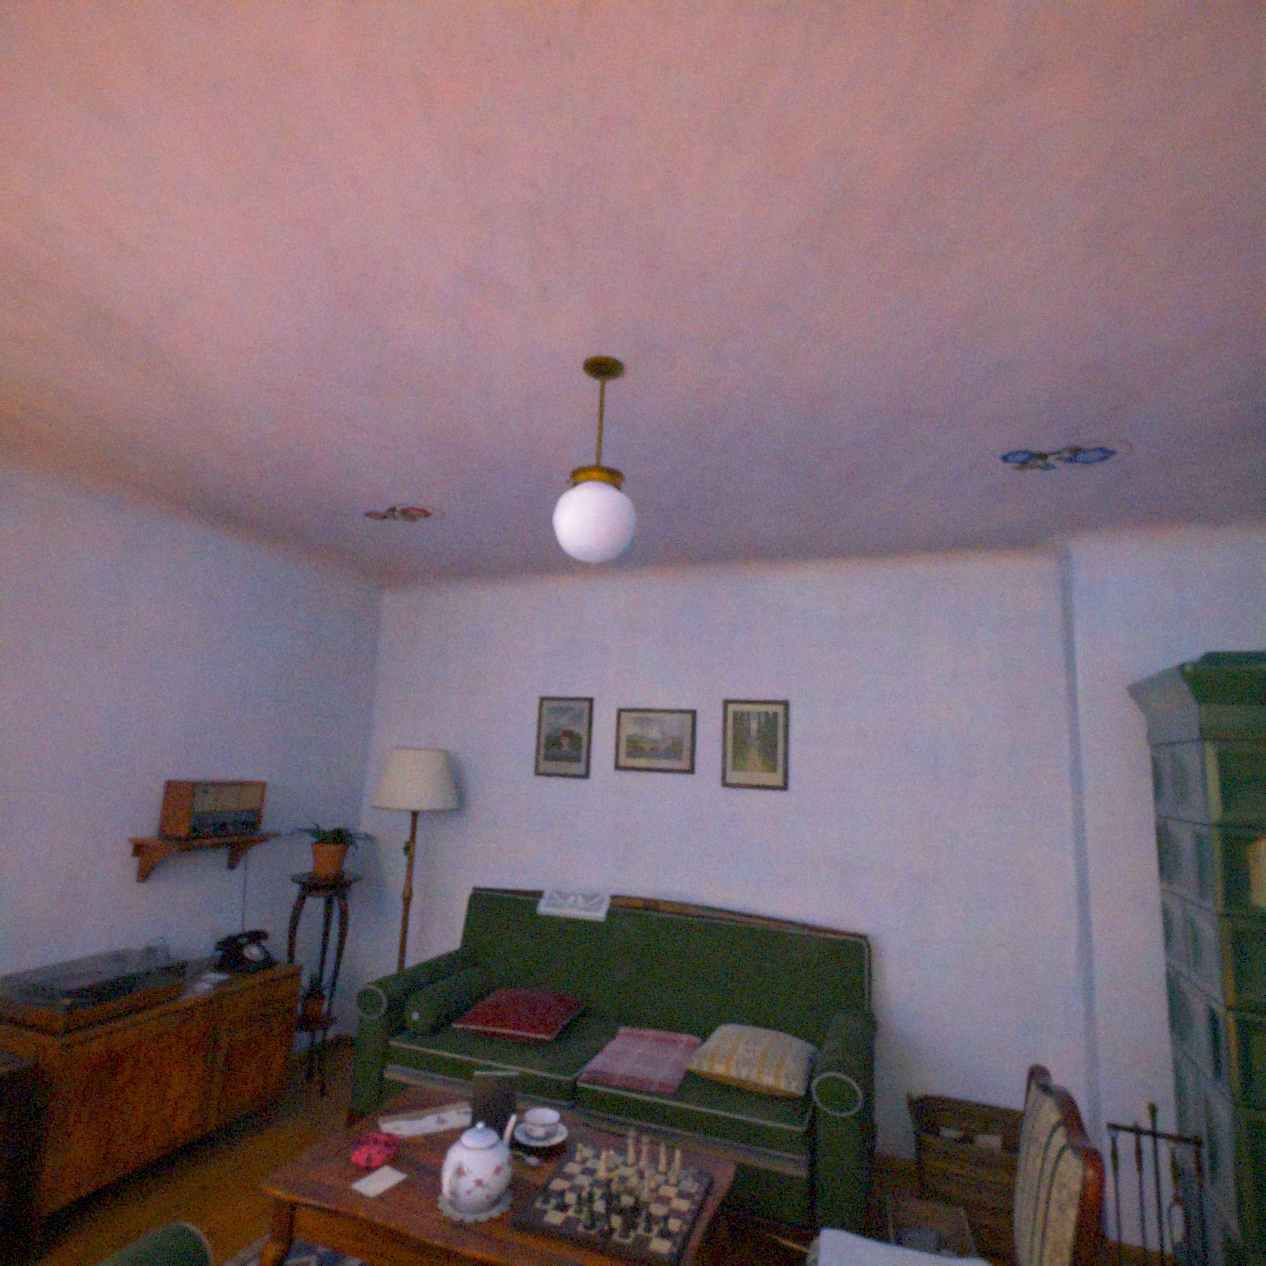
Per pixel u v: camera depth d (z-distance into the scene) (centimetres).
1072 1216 129.4
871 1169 260.3
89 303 164.7
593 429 216.5
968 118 107.9
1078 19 93.1
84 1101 228.6
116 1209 245.0
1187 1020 233.3
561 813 369.3
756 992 301.6
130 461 259.3
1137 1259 242.5
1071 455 217.9
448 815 391.6
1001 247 133.8
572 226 133.7
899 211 126.4
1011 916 294.3
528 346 173.9
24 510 257.2
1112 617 278.4
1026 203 123.3
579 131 113.4
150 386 202.5
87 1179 229.3
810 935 305.0
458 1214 164.4
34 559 259.8
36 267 152.8
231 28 99.7
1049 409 191.8
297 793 367.9
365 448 238.2
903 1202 246.6
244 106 111.8
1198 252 132.9
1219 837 209.4
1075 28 94.2
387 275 150.2
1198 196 120.2
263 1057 290.8
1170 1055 249.9
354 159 120.9
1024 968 289.7
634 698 366.3
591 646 379.4
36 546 260.5
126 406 215.7
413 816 366.7
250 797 318.4
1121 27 93.8
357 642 409.2
